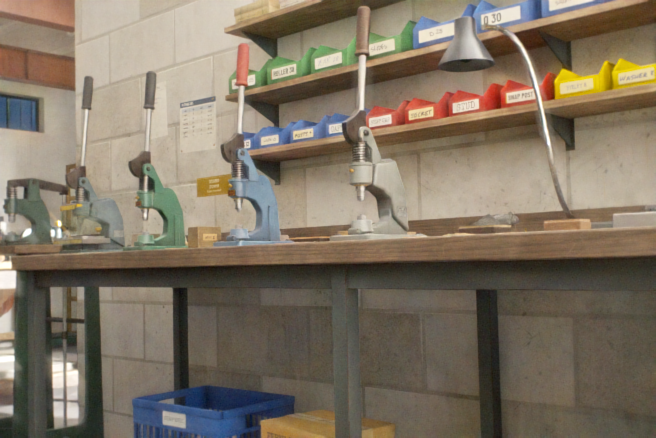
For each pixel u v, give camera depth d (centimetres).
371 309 235.5
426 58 207.6
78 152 348.6
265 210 192.9
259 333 267.9
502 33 170.7
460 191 215.3
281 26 250.8
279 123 263.5
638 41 183.5
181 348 282.8
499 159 207.5
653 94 166.5
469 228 169.6
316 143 227.7
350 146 231.5
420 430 222.4
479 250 132.7
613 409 185.5
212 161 286.4
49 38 757.4
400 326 227.9
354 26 242.3
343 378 157.6
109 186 331.3
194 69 294.5
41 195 881.2
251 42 273.9
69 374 474.4
